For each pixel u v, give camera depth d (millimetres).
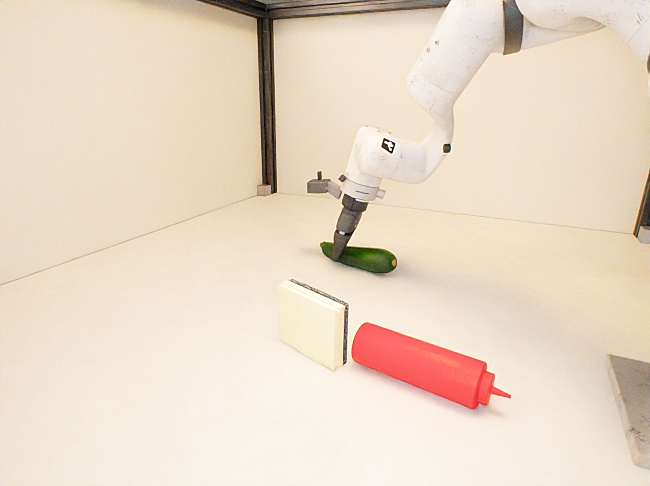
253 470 402
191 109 1164
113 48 924
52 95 820
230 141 1340
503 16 538
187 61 1125
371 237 1078
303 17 1339
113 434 443
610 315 701
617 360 552
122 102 963
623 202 1119
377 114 1331
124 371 544
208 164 1261
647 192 1060
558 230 1155
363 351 533
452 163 1276
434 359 490
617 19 423
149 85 1025
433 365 487
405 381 514
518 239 1076
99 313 687
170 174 1128
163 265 884
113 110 946
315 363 565
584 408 488
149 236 1065
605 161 1110
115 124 955
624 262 932
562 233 1129
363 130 796
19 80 764
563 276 854
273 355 581
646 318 692
